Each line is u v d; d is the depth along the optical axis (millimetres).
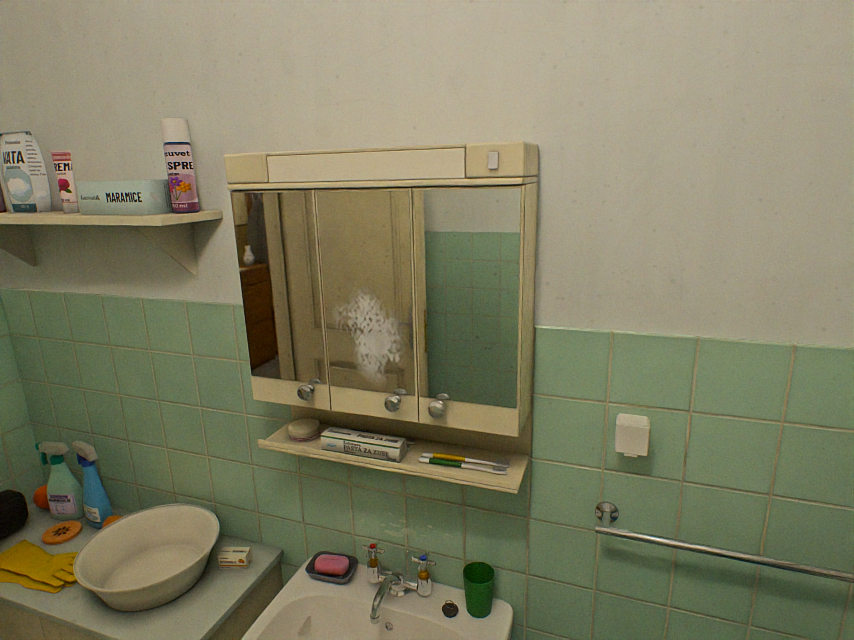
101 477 1725
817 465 982
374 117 1114
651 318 1025
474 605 1230
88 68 1339
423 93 1067
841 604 1029
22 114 1456
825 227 893
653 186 966
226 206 1300
